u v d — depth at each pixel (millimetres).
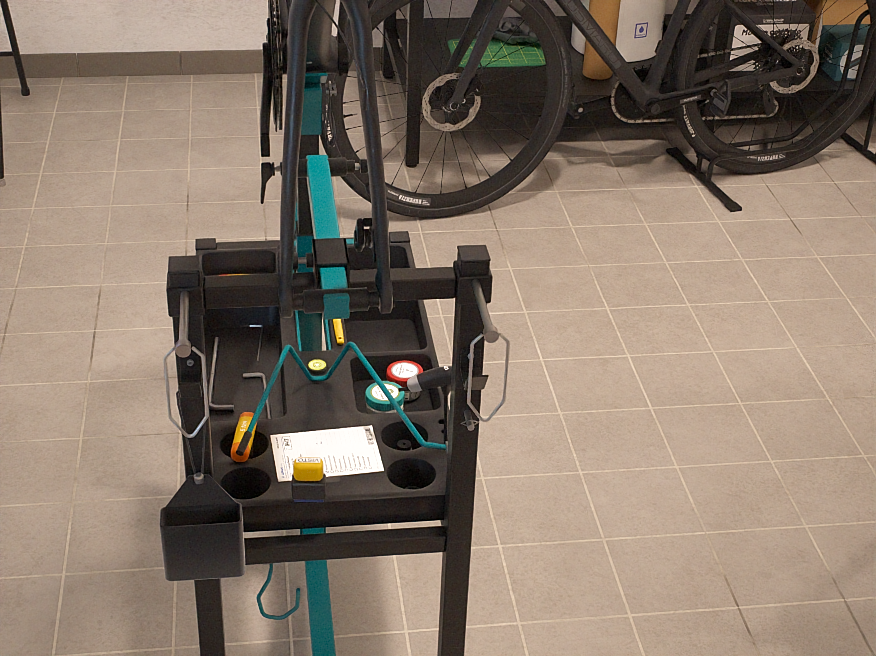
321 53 1928
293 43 1454
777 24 4101
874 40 3977
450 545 1904
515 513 2791
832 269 3644
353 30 1465
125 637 2476
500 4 3494
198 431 1742
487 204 3827
